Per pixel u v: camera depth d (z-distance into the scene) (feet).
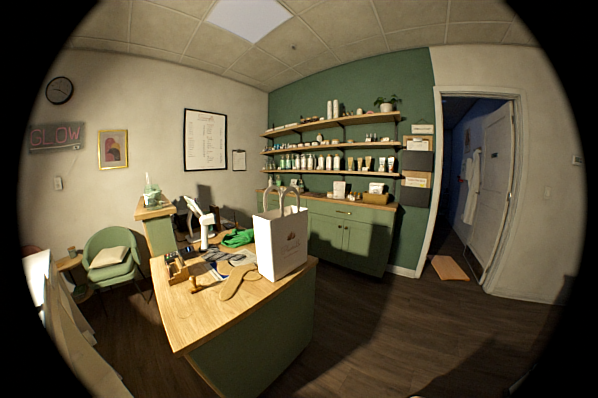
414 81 3.866
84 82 1.801
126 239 3.507
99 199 2.994
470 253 4.919
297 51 4.565
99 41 1.489
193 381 1.670
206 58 4.288
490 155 3.935
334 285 4.977
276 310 1.712
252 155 7.972
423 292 4.062
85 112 2.143
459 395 1.031
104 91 2.437
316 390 1.835
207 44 3.572
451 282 4.170
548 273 1.624
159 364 1.737
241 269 1.951
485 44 1.977
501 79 2.073
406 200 4.653
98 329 1.707
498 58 1.887
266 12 2.696
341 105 5.694
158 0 1.417
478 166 5.313
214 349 1.038
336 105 5.187
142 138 3.910
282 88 7.366
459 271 4.533
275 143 8.277
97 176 2.873
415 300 3.812
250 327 1.391
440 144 3.836
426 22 2.296
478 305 2.834
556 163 1.431
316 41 4.003
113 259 2.615
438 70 3.270
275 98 7.778
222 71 5.375
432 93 3.626
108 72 2.311
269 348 1.677
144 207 2.162
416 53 3.505
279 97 7.593
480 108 4.930
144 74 3.305
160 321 2.790
